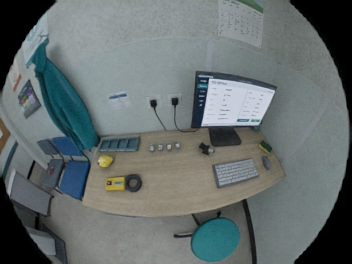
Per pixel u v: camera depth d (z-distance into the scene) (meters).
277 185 0.486
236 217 0.811
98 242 0.572
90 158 1.002
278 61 0.365
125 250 0.582
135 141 0.673
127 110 0.619
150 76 0.484
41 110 0.424
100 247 0.529
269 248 0.259
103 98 0.529
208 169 0.530
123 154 0.611
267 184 0.413
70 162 0.842
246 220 0.753
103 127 0.693
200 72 0.369
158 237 0.739
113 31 0.276
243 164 0.509
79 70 0.363
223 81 0.390
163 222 0.862
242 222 0.750
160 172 0.532
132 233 0.748
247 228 0.679
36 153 0.836
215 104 0.480
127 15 0.231
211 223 0.484
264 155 0.534
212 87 0.415
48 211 0.557
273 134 0.576
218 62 0.441
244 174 0.468
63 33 0.157
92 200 0.395
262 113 0.505
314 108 0.195
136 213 0.382
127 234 0.731
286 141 0.447
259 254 0.312
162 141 0.674
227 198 0.412
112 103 0.563
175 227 0.821
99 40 0.287
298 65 0.219
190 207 0.403
